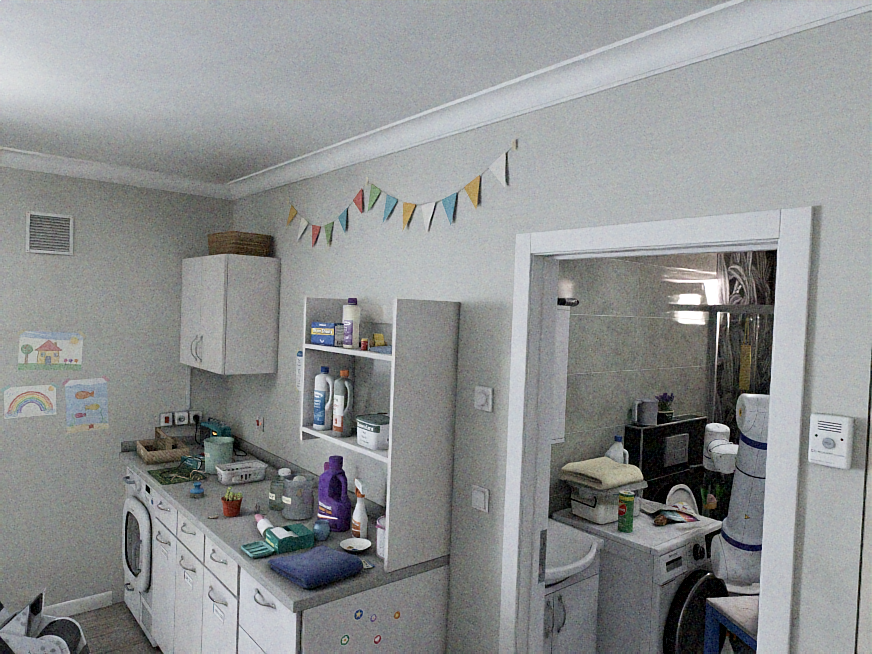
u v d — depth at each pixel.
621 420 3.402
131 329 3.642
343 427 2.476
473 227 2.226
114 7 1.581
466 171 2.260
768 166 1.444
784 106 1.418
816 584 1.355
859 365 1.297
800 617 1.378
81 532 3.520
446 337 2.239
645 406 3.389
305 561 2.081
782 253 1.404
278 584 1.997
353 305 2.435
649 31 1.594
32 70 2.049
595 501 2.832
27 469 3.338
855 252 1.306
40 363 3.355
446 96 2.147
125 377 3.633
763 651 1.424
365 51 1.794
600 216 1.805
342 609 2.002
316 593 1.944
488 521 2.147
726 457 2.514
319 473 3.076
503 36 1.663
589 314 3.171
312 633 1.934
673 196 1.628
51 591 3.437
